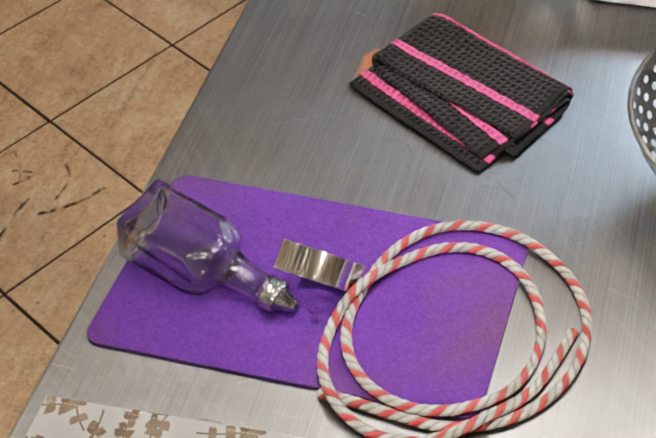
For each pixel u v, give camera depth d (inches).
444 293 40.77
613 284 41.48
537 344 39.26
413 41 48.71
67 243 86.31
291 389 38.16
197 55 100.65
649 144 42.63
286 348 39.03
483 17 51.19
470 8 51.58
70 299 82.90
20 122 94.58
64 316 81.91
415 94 46.86
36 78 98.12
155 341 39.06
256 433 36.83
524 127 45.62
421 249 41.62
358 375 38.02
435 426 37.02
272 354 38.86
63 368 38.44
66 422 36.89
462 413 37.38
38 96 96.68
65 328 81.23
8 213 88.08
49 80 98.00
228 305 40.15
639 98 42.76
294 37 49.91
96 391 37.89
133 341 39.04
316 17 50.84
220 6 105.17
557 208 43.82
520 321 40.27
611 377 38.85
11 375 78.54
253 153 45.25
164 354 38.73
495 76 47.54
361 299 40.19
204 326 39.53
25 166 91.35
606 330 40.13
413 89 47.06
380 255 41.83
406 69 47.62
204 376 38.40
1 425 75.97
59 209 88.50
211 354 38.78
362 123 46.54
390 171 44.83
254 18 50.67
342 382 38.21
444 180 44.60
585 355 39.06
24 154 92.21
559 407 38.01
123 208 88.77
